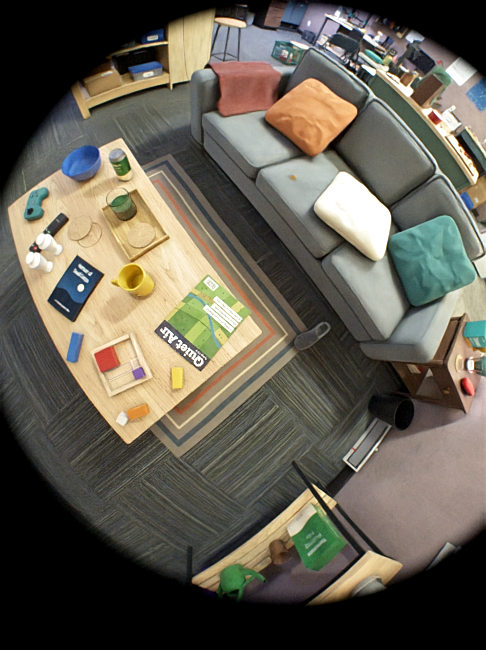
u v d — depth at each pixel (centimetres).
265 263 120.3
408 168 80.9
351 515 79.3
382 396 123.9
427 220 89.1
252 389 104.3
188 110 120.9
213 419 94.1
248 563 60.3
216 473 88.0
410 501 67.4
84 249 48.9
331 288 103.3
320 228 86.0
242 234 118.4
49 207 44.5
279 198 83.9
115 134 97.0
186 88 124.4
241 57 161.0
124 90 91.8
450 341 91.5
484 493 45.6
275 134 89.7
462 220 76.7
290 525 71.6
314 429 112.0
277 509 93.5
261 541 66.1
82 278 46.6
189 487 81.2
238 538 81.0
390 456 99.7
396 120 71.0
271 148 86.6
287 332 117.1
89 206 50.8
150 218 58.0
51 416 62.1
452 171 81.9
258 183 87.1
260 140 85.8
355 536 66.4
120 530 58.8
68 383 70.2
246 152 81.9
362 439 119.1
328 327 123.7
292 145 91.9
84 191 50.4
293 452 104.8
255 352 108.6
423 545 44.0
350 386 125.9
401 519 61.7
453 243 77.8
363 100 73.9
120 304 51.4
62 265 45.4
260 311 113.8
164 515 71.7
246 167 84.8
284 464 101.5
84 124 87.7
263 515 89.9
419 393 126.2
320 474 107.3
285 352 114.5
